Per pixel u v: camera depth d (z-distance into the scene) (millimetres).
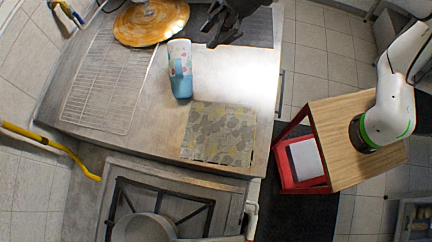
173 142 623
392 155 673
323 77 1683
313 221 1334
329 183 668
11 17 369
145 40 709
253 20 753
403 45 457
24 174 530
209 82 679
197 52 716
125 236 525
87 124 647
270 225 1340
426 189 1332
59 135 711
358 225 1305
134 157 812
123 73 701
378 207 1334
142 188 623
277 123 1564
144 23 729
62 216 738
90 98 676
